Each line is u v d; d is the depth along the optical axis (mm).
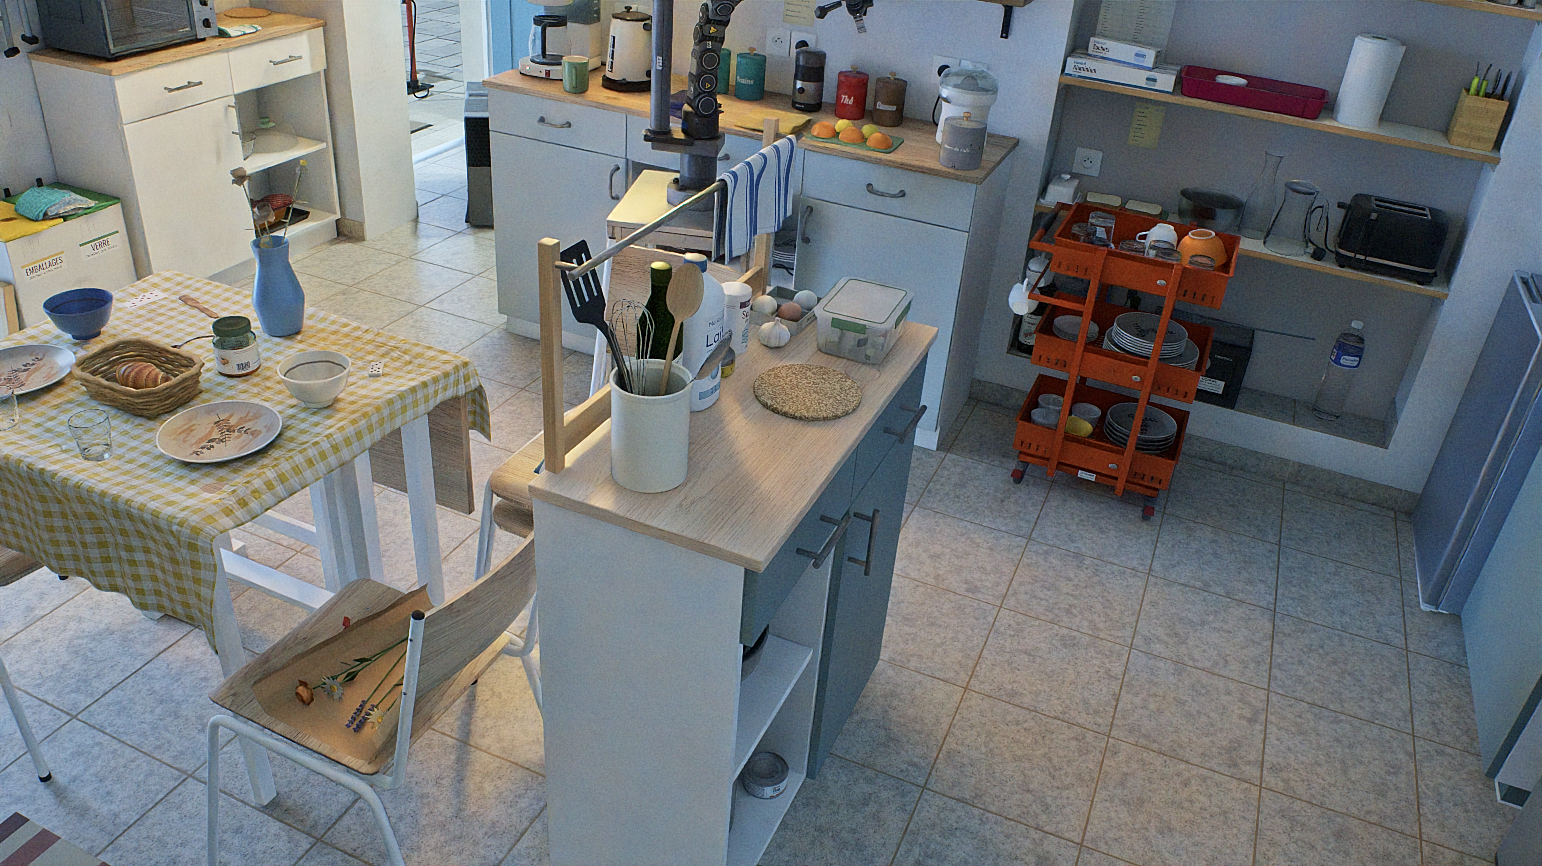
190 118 3785
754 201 1945
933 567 3036
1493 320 3109
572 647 1740
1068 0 3187
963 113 3062
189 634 2591
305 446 1930
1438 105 3085
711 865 1848
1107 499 3389
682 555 1561
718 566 1544
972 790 2376
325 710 1830
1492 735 2426
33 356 2125
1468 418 3049
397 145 4675
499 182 3700
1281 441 3510
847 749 2451
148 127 3642
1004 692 2640
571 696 1795
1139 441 3322
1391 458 3395
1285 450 3518
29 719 2327
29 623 2574
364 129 4469
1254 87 3244
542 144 3568
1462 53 3006
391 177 4694
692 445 1725
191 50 3704
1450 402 3253
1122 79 3226
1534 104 2840
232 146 3983
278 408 2047
